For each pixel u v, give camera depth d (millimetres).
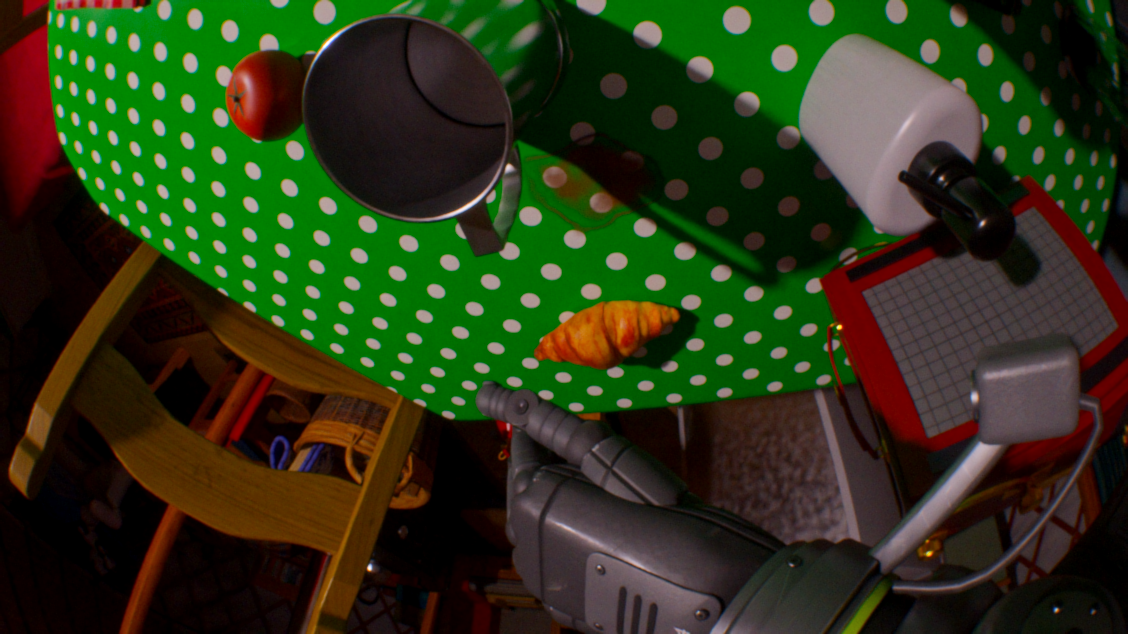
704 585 96
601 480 130
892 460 207
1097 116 150
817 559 86
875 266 278
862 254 321
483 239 215
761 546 101
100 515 1659
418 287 413
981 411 62
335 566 428
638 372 458
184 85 281
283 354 527
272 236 390
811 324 382
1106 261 629
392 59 233
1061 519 1168
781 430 911
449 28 132
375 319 453
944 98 137
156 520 2518
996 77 191
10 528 1431
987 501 172
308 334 489
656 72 256
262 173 340
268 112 243
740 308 381
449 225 360
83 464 2113
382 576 1998
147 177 350
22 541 1518
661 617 100
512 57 164
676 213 326
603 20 238
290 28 252
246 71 229
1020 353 57
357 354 501
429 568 2100
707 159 292
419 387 530
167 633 2536
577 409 518
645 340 387
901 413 211
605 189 320
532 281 391
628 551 111
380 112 222
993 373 60
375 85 217
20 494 1679
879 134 170
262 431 1575
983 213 120
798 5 208
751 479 931
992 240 120
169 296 1695
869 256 289
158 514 2534
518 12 190
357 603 4035
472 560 3424
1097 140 166
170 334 1914
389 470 512
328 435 1265
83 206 1353
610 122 284
